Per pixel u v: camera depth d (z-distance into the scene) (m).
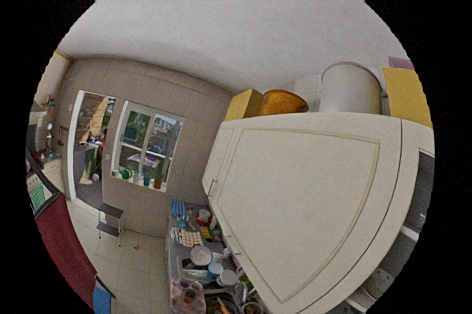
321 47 0.426
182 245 0.999
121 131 1.387
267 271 0.324
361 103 0.216
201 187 1.905
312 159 0.339
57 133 0.643
